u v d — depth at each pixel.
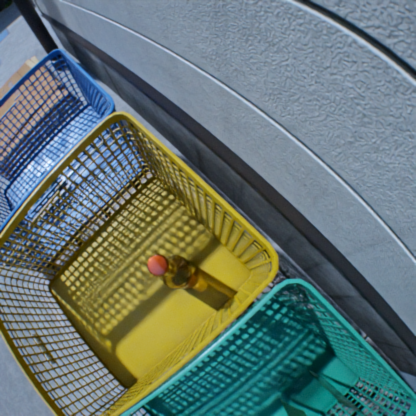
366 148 0.187
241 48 0.214
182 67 0.330
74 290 0.583
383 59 0.115
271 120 0.277
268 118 0.278
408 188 0.172
